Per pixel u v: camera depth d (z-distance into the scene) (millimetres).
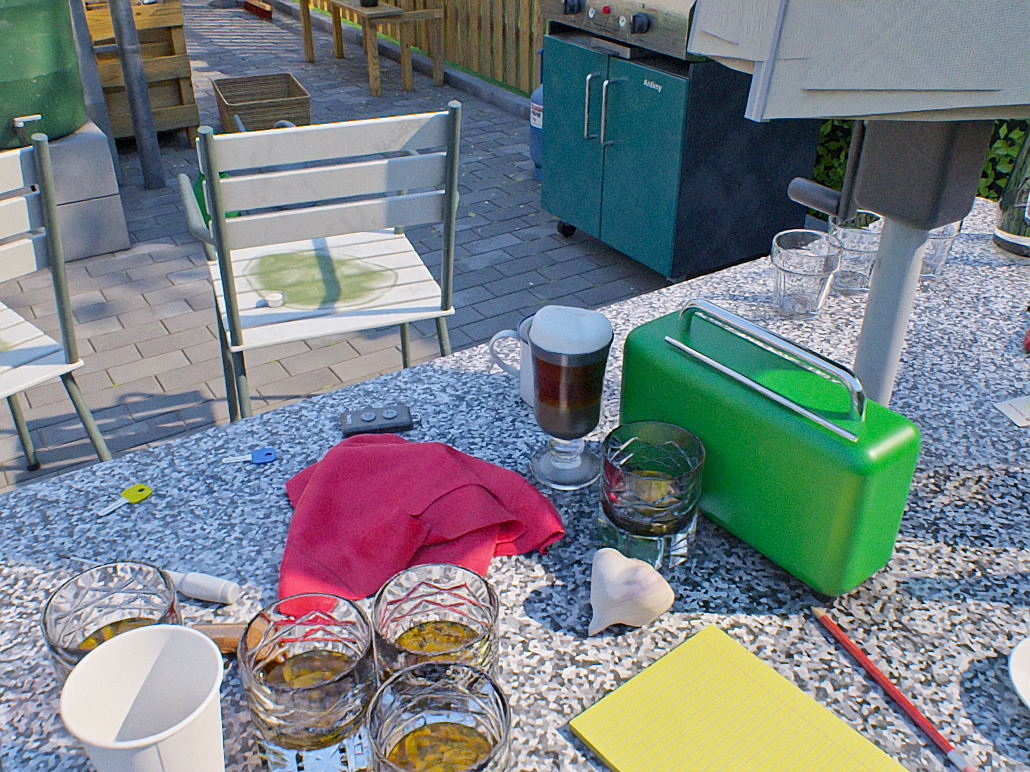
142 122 3584
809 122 2849
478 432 986
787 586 796
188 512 876
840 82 619
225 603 778
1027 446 967
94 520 866
